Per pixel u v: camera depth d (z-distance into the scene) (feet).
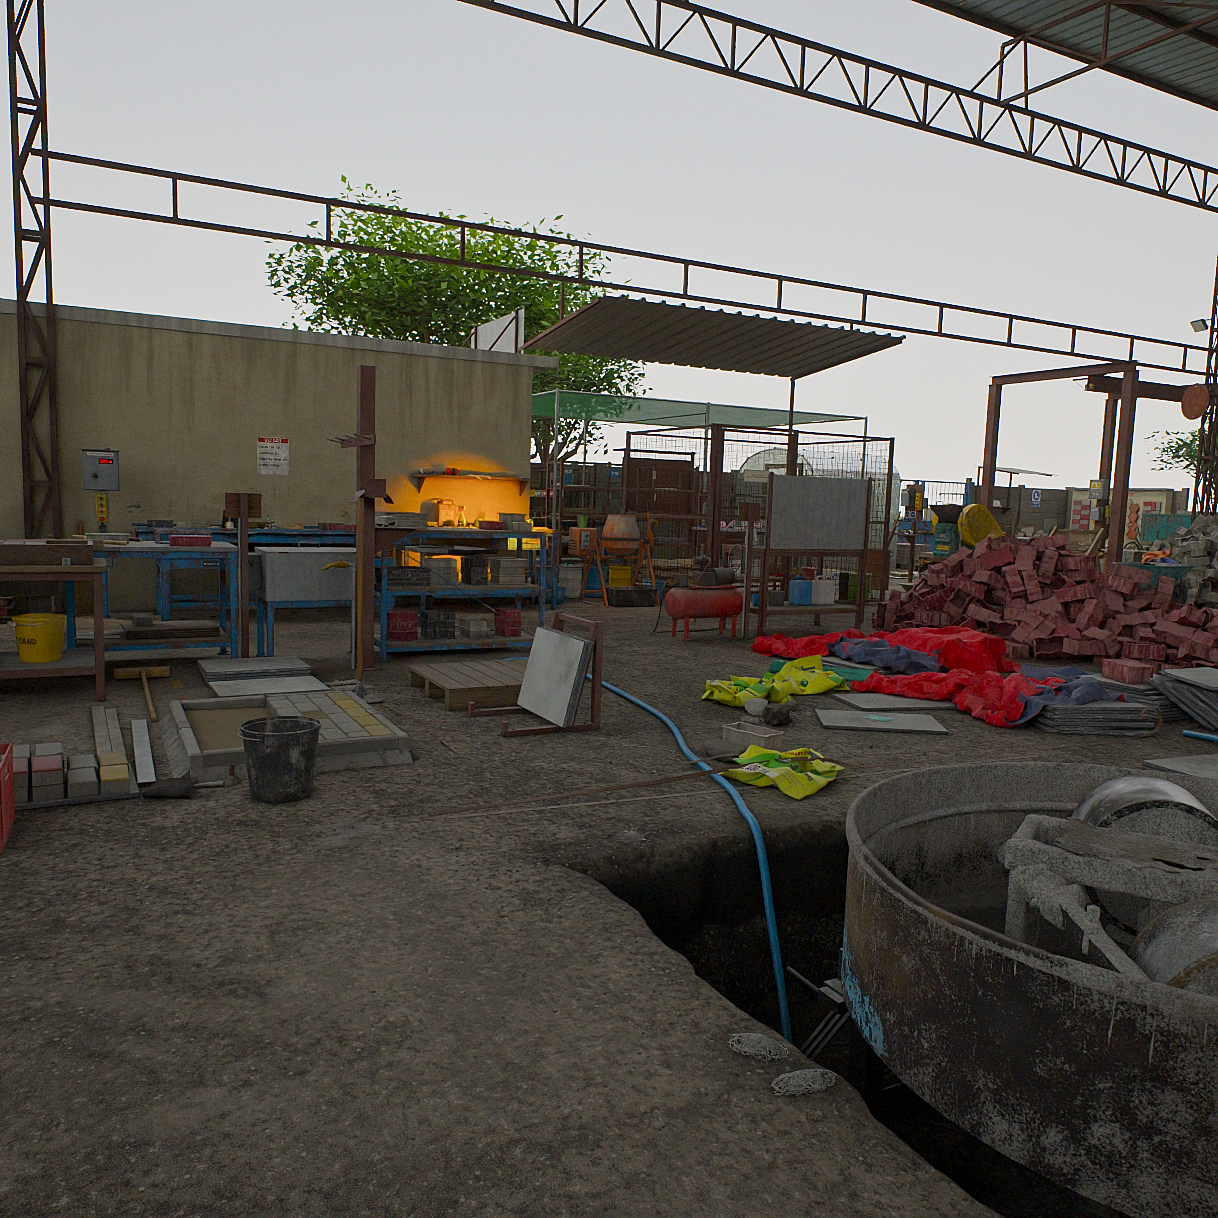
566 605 35.795
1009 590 28.712
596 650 16.572
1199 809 9.558
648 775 14.026
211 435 30.439
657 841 11.295
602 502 60.907
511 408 34.936
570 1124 6.157
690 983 7.999
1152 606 26.614
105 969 7.921
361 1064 6.726
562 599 36.413
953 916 7.129
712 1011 7.552
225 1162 5.706
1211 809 10.952
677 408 48.919
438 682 18.273
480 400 34.365
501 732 16.033
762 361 41.739
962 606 28.876
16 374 27.870
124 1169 5.620
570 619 17.460
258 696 16.744
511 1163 5.779
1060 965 6.448
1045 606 27.729
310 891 9.590
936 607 30.327
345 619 29.879
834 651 24.955
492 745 15.417
